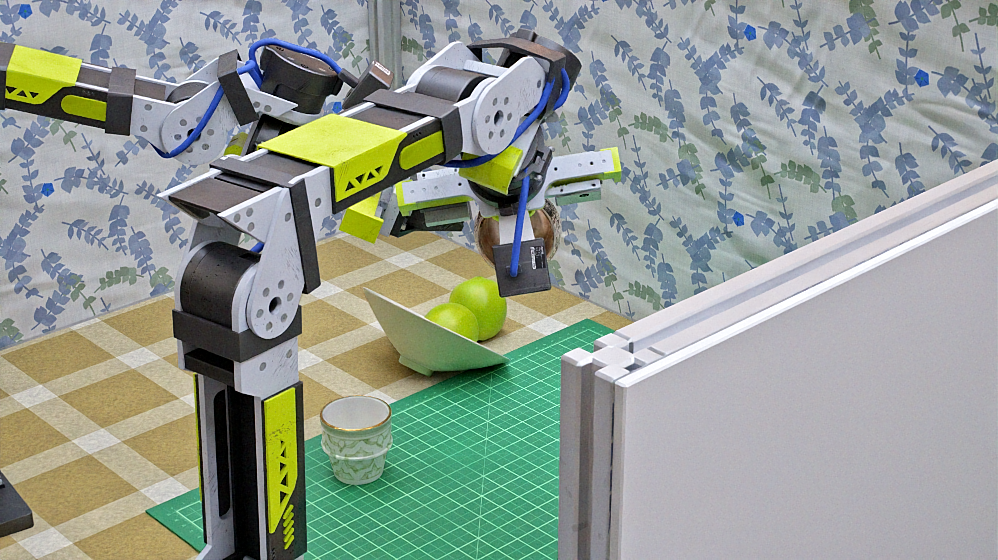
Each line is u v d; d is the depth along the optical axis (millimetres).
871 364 743
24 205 1811
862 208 1616
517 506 1548
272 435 1073
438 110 1145
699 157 1758
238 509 1151
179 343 1067
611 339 654
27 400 1742
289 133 1110
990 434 853
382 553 1477
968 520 867
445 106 1150
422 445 1650
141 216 1924
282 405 1073
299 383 1086
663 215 1824
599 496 649
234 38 1937
